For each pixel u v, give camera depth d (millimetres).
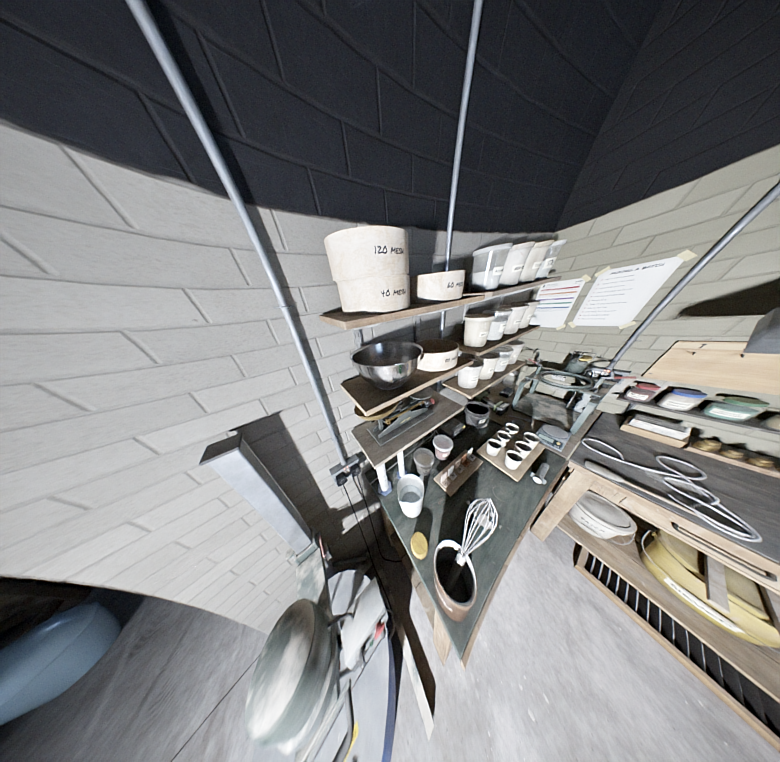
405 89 501
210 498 587
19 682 1101
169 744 1048
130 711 1133
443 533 737
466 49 558
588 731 961
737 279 905
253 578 823
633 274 1034
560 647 1077
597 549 1213
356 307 432
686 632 1133
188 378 449
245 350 485
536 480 880
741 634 1021
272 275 441
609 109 1001
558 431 1094
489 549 691
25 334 353
